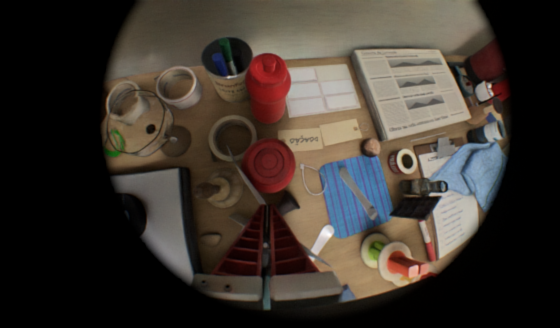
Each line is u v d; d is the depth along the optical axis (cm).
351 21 47.2
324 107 48.8
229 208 36.3
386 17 47.9
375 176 44.9
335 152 45.2
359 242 39.0
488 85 59.6
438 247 41.5
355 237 39.3
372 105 48.9
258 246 9.2
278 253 8.5
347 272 36.3
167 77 39.2
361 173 44.5
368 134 48.8
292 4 38.5
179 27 36.5
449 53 75.8
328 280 6.2
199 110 41.8
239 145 41.1
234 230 35.1
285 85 29.1
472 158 50.1
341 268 36.4
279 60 27.9
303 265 8.0
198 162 38.0
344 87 52.3
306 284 6.0
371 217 40.9
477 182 46.6
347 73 54.1
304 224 38.2
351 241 38.8
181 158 37.5
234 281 5.7
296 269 7.9
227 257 7.6
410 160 45.3
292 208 35.5
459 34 61.7
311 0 38.5
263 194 38.7
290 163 23.1
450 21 53.4
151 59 42.6
